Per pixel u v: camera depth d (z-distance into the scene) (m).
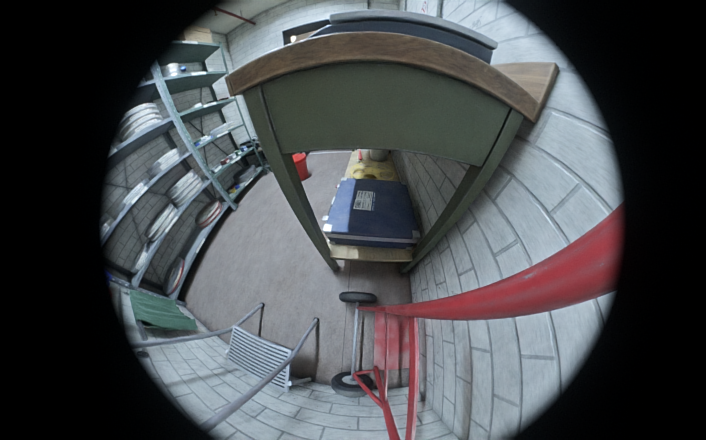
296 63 0.075
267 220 1.034
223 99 0.575
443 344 0.287
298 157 1.265
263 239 0.902
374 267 0.791
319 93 0.120
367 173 0.968
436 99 0.114
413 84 0.105
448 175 0.392
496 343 0.121
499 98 0.076
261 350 0.291
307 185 1.367
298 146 0.185
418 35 0.059
